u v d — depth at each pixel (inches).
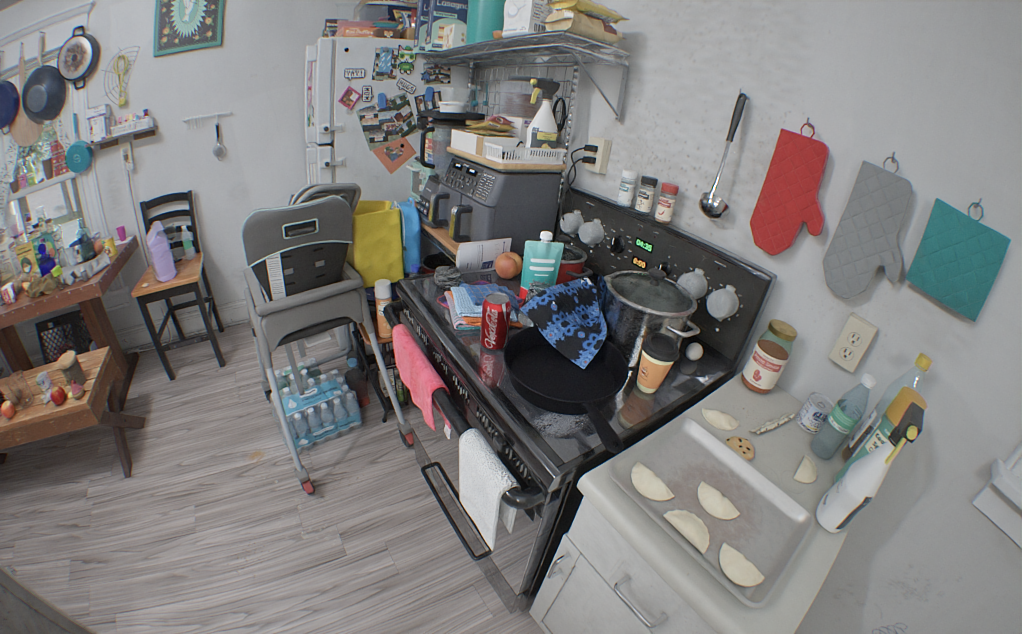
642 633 21.42
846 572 27.24
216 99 60.14
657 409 29.21
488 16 43.80
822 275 28.14
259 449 57.66
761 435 27.30
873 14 16.67
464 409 33.22
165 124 55.00
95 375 38.82
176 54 48.58
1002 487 12.69
